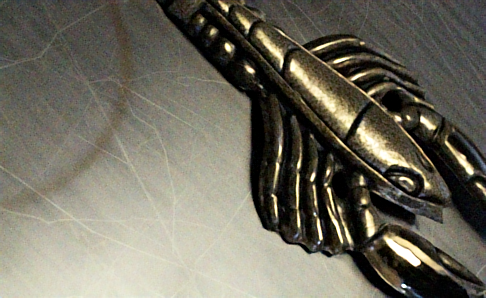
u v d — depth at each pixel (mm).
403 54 262
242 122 225
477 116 266
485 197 239
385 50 259
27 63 204
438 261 221
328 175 221
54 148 198
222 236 209
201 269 203
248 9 230
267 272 211
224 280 205
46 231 190
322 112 224
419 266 219
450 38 275
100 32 216
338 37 241
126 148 207
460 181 241
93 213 196
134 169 205
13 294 181
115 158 204
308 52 232
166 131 214
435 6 278
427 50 268
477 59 277
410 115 241
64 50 210
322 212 219
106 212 198
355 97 228
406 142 230
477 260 243
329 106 224
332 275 219
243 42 225
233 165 219
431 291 220
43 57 206
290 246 217
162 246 201
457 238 243
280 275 212
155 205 204
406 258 218
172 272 199
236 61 226
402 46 264
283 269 213
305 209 217
